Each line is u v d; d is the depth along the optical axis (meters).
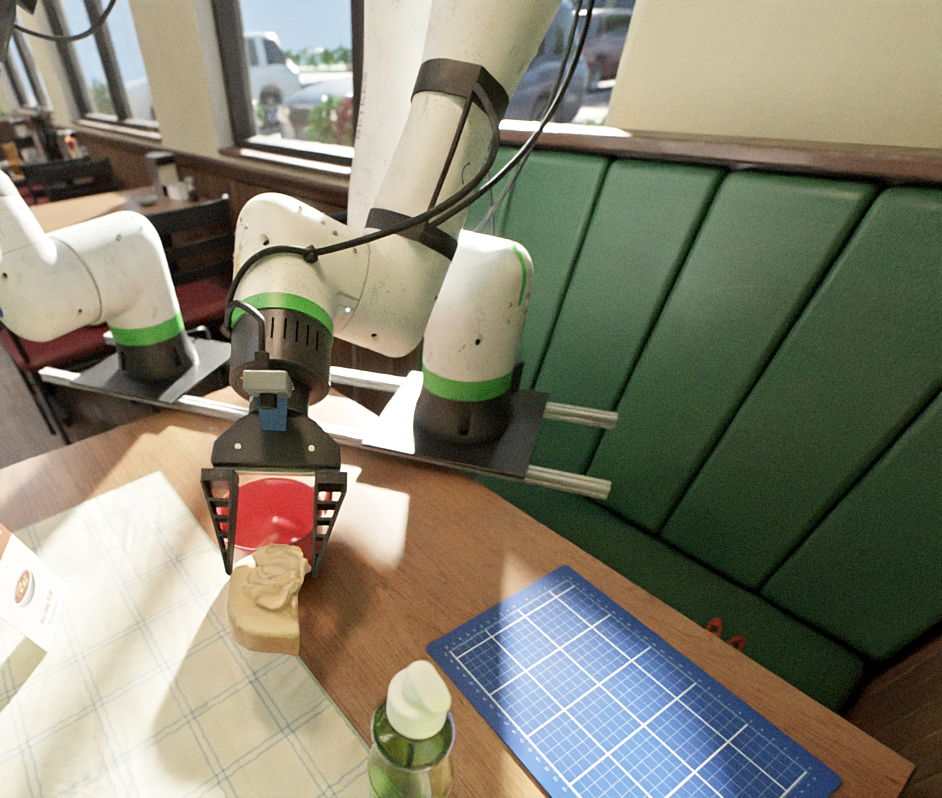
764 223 0.703
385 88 0.592
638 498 0.991
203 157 2.204
